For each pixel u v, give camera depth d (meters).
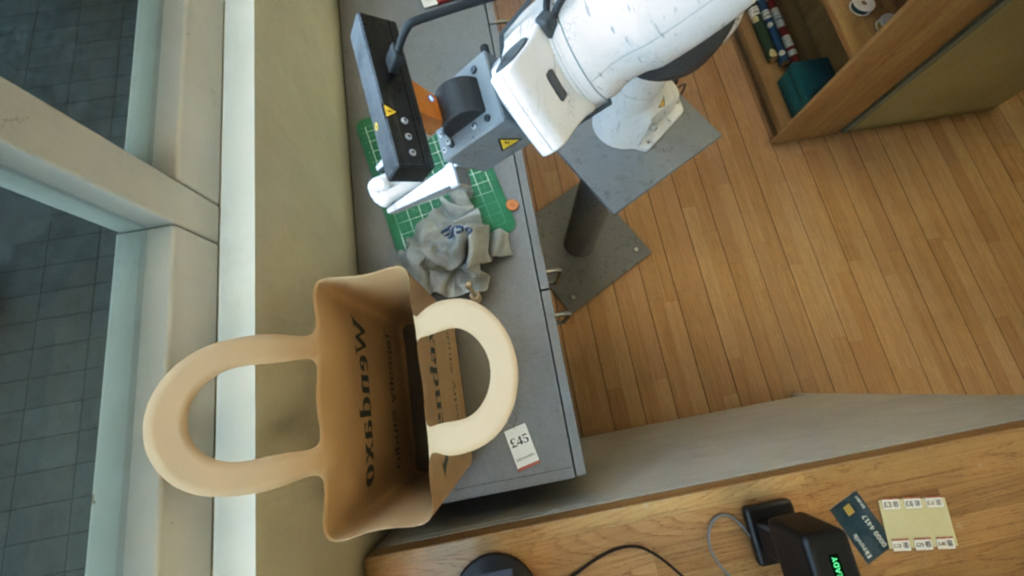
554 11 0.254
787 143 1.809
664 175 0.885
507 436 0.672
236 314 0.431
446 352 0.604
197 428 0.379
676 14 0.237
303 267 0.553
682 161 0.895
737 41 1.956
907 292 1.630
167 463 0.326
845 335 1.584
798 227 1.703
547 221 1.693
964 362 1.558
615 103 0.806
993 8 1.231
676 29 0.244
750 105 1.861
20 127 0.276
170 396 0.338
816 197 1.739
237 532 0.377
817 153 1.796
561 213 1.703
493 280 0.743
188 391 0.345
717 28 0.253
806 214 1.718
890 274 1.650
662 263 1.659
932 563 0.574
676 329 1.588
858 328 1.591
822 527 0.478
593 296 1.609
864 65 1.382
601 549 0.577
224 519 0.380
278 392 0.449
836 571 0.453
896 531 0.582
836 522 0.587
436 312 0.386
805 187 1.752
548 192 1.742
